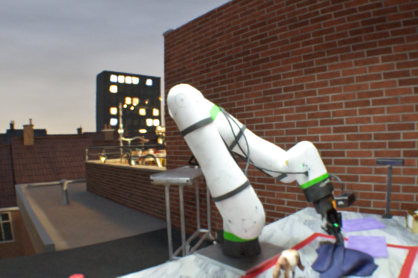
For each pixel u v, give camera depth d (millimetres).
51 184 7507
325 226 792
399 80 1598
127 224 3785
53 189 6771
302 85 2194
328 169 2049
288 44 2266
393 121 1653
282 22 2291
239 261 921
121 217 4166
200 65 3123
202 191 3159
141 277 837
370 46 1734
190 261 975
